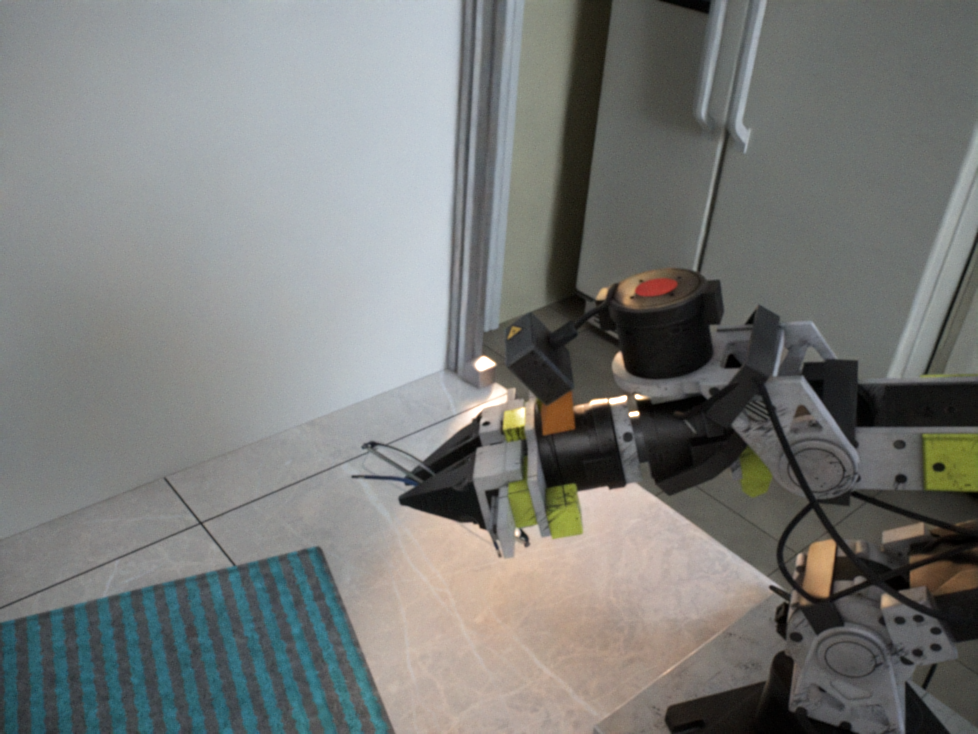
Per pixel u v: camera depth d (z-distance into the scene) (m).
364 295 1.024
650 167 2.255
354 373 1.069
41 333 0.805
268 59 0.825
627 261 2.413
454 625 0.822
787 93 1.917
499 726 0.739
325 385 1.048
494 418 0.658
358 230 0.977
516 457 0.592
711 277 2.220
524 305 2.729
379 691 0.759
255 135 0.850
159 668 0.759
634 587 0.875
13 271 0.765
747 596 0.874
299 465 0.992
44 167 0.743
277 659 0.774
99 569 0.850
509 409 0.663
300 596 0.833
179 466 0.968
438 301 1.104
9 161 0.724
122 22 0.731
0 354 0.790
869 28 1.747
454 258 1.084
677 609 0.855
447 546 0.904
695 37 2.043
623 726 0.730
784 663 0.698
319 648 0.786
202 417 0.958
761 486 0.618
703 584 0.884
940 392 0.562
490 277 2.552
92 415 0.874
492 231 2.476
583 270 2.550
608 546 0.919
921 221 1.789
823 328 2.030
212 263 0.882
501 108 2.297
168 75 0.774
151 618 0.801
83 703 0.727
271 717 0.727
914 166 1.765
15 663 0.754
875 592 0.608
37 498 0.877
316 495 0.954
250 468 0.982
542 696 0.765
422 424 1.067
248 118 0.838
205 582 0.839
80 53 0.722
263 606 0.820
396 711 0.744
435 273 1.079
